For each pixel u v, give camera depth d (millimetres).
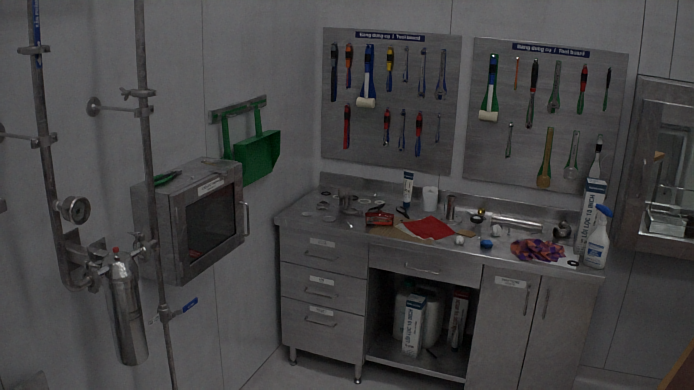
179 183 1722
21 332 1338
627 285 2561
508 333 2344
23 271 1327
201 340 2212
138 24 1316
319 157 3007
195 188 1721
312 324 2751
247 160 2260
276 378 2839
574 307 2186
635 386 2689
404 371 2922
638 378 2674
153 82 1704
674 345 2543
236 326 2475
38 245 1367
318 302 2692
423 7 2540
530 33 2386
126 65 1575
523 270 2196
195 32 1857
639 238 2251
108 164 1578
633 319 2597
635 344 2630
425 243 2349
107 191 1592
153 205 1492
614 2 2191
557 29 2332
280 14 2390
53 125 1356
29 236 1333
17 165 1265
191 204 1719
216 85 2036
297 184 2853
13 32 1176
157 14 1657
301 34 2614
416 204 2801
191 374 2173
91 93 1464
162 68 1732
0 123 1190
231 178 1913
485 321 2370
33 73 1050
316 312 2715
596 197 2155
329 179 3014
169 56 1753
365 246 2487
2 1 1124
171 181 1739
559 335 2251
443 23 2528
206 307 2215
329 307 2676
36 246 1360
